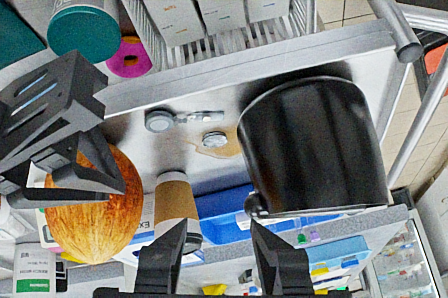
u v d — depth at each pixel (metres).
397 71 0.387
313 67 0.369
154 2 0.580
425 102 0.479
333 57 0.336
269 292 0.249
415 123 0.528
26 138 0.176
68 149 0.218
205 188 0.590
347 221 0.879
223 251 0.905
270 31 0.765
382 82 0.409
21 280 0.658
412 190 3.688
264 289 0.252
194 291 1.150
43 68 0.203
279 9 0.634
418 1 1.013
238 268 1.006
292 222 0.717
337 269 1.349
